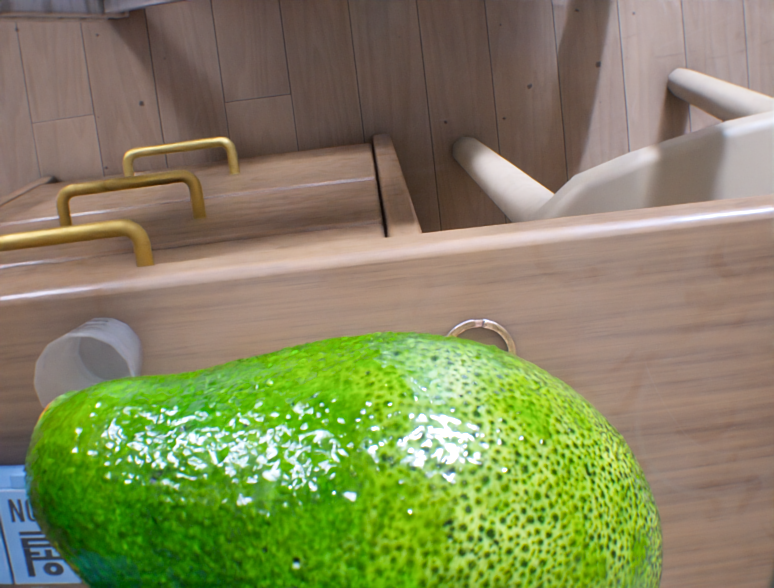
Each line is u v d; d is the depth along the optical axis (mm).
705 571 463
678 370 438
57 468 164
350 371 161
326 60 1125
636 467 167
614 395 440
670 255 425
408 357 163
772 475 452
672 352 436
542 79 1135
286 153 1067
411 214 653
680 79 1088
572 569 147
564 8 1116
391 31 1118
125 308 425
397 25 1117
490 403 156
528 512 146
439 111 1142
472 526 143
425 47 1124
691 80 1056
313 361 166
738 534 459
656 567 163
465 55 1127
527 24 1120
